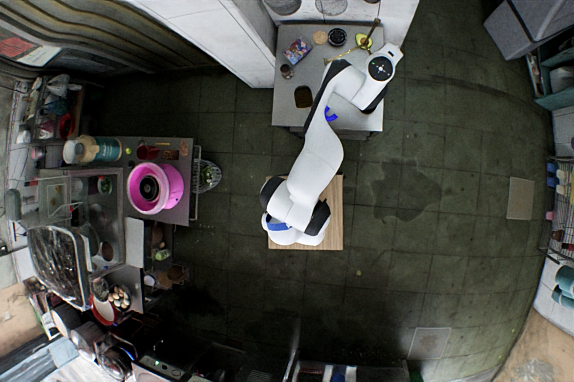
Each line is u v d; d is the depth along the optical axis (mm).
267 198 853
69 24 879
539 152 1642
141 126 2355
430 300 1981
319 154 764
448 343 1969
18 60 1102
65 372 3639
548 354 1271
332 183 1477
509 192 1768
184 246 2368
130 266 1729
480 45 1686
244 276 2277
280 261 2200
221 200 2254
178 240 2375
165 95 2278
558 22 933
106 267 1527
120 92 2380
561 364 1194
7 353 1764
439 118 1852
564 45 1155
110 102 2415
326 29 1263
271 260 2215
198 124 2237
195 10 896
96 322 2105
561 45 1172
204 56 1938
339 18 1235
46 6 667
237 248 2265
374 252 2044
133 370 1763
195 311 2413
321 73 1292
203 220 2305
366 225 2039
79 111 2161
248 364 2048
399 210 1978
